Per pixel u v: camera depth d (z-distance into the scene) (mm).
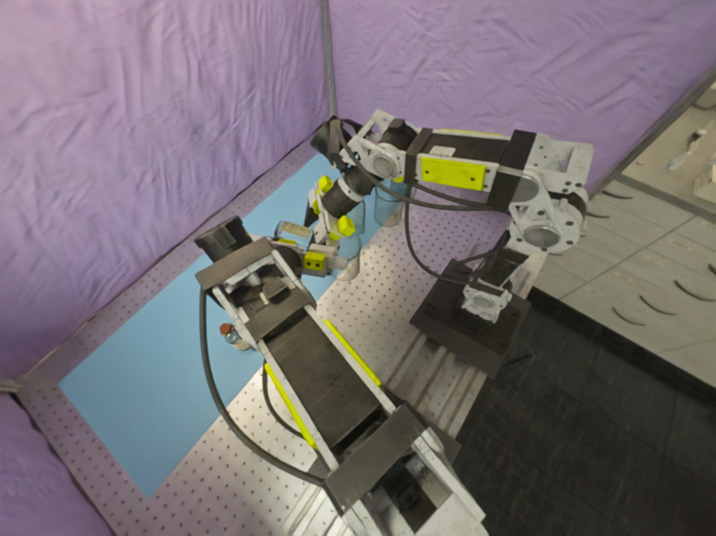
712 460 1322
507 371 1514
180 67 630
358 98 1010
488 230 898
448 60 747
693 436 1368
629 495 1265
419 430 208
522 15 598
